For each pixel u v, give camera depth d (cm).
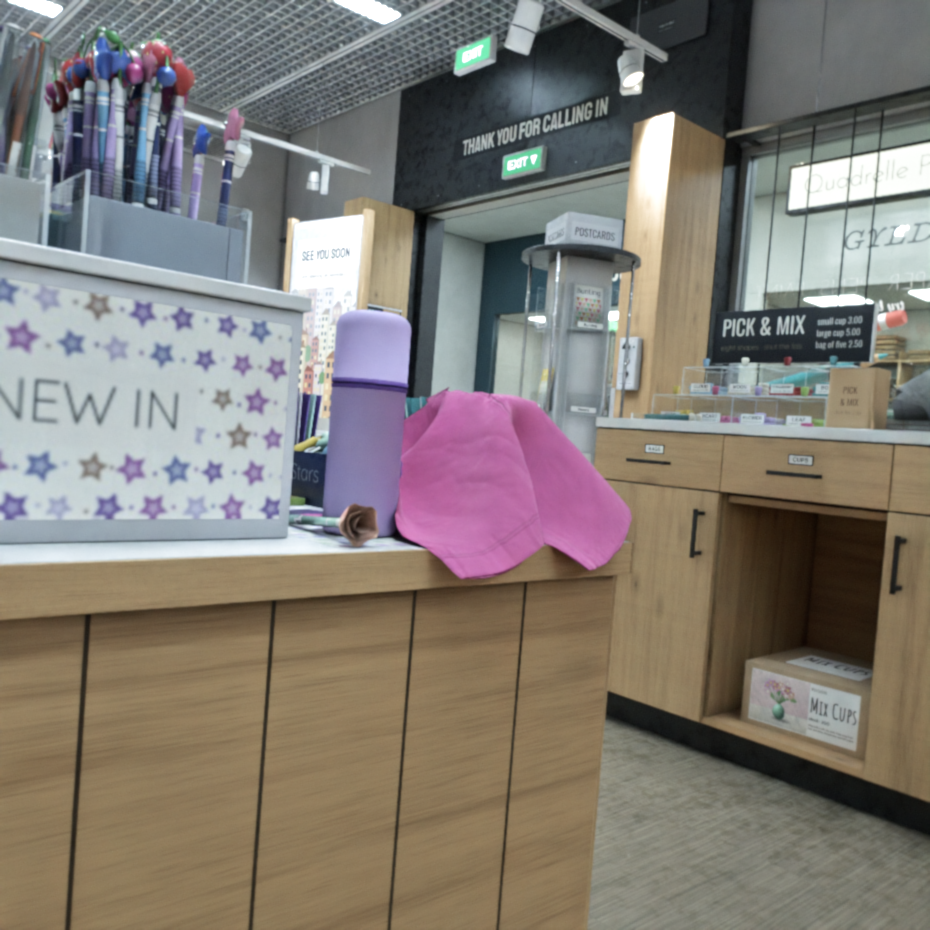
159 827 56.9
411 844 71.5
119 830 55.2
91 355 57.4
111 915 55.3
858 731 205.0
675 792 203.2
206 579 56.5
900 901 160.1
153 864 56.9
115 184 64.4
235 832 60.7
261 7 578.1
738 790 207.5
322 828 65.5
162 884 57.4
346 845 67.1
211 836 59.5
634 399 435.1
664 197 426.1
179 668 57.0
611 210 1138.1
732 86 454.7
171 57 64.7
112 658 54.1
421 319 664.1
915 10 398.5
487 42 513.9
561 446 85.3
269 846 62.6
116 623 54.1
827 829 189.3
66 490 57.0
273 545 64.0
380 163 711.9
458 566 68.2
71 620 52.3
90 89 66.3
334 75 679.6
